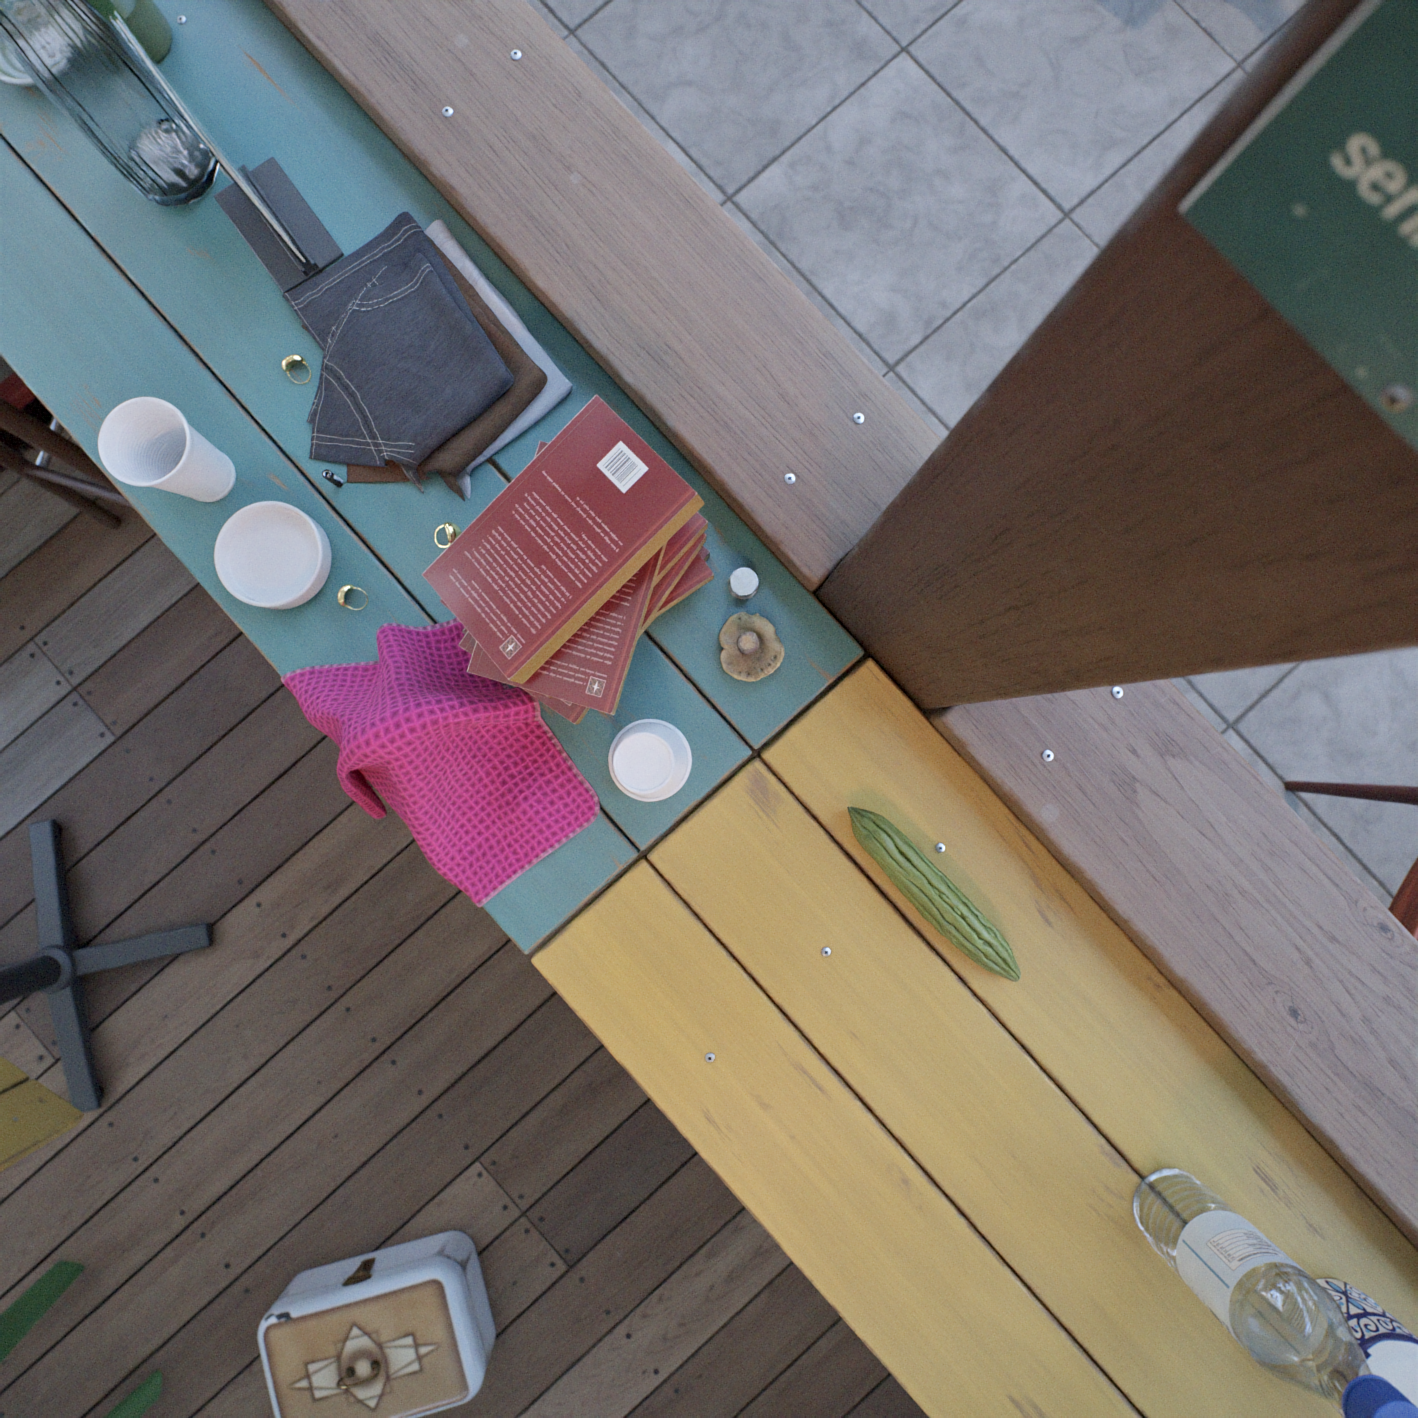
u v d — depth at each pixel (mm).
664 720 679
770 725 679
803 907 669
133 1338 1557
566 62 664
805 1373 1549
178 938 1570
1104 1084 659
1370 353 165
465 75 663
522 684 571
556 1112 1581
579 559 538
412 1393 1421
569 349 700
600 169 658
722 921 669
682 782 672
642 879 671
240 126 714
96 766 1627
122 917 1608
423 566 688
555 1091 1583
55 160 712
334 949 1602
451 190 659
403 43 665
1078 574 326
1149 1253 651
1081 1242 651
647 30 1726
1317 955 616
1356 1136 608
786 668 682
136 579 1651
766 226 1697
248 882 1611
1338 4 132
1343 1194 653
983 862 671
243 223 704
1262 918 618
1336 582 221
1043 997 664
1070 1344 647
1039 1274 650
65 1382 1552
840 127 1710
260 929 1605
